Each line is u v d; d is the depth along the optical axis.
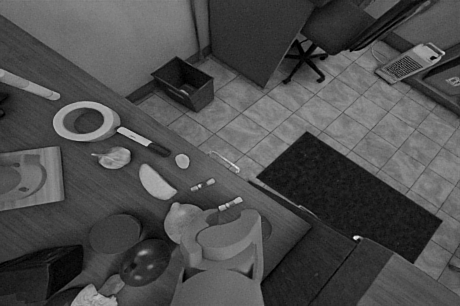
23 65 0.361
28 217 0.305
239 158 1.170
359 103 1.371
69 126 0.334
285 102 1.300
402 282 0.208
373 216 1.180
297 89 1.336
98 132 0.325
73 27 0.600
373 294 0.201
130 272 0.244
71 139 0.317
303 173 1.191
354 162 1.252
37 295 0.234
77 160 0.333
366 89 1.407
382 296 0.202
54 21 0.553
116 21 0.679
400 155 1.310
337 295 0.220
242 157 1.174
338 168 1.227
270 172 1.167
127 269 0.234
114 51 0.777
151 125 0.363
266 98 1.290
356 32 0.917
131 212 0.324
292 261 0.317
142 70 0.988
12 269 0.239
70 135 0.319
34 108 0.345
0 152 0.322
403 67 1.279
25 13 0.495
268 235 0.319
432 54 1.168
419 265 1.147
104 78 0.859
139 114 0.366
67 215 0.312
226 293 0.096
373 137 1.318
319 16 0.909
